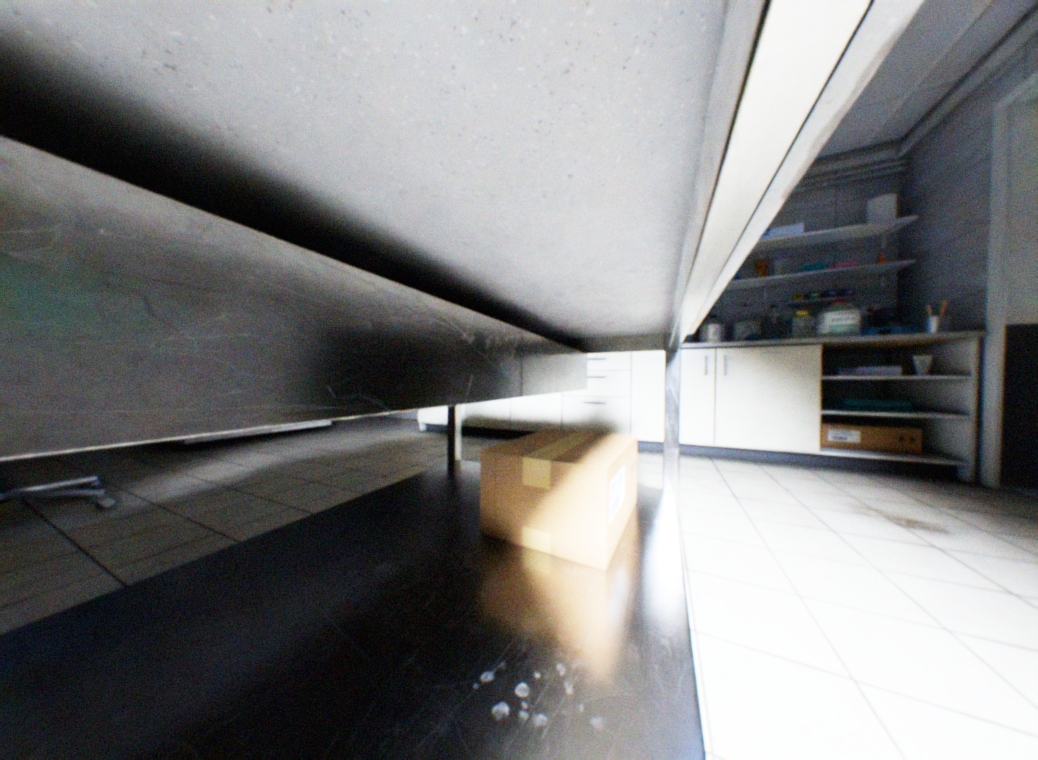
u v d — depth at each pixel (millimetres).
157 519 1003
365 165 171
